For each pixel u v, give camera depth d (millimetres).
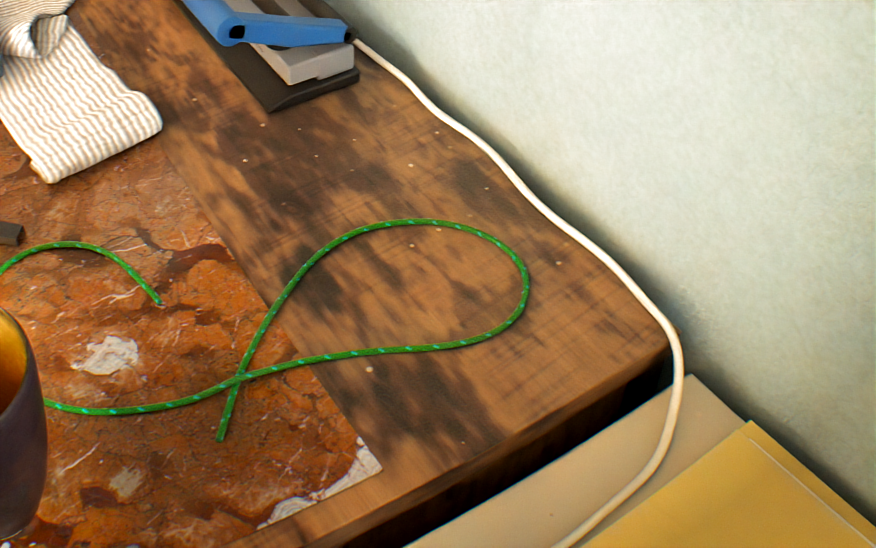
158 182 577
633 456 428
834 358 405
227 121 632
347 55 657
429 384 449
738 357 466
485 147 603
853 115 371
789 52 395
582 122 542
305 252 529
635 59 488
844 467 409
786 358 434
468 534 395
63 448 408
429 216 555
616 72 504
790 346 430
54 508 379
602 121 525
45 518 374
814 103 389
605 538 386
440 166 593
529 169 603
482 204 563
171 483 396
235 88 665
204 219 549
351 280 511
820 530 377
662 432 439
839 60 371
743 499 397
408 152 605
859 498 402
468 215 555
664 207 495
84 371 449
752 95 421
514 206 561
